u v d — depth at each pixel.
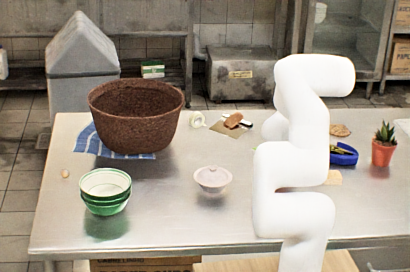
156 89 2.165
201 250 1.636
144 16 3.895
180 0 3.871
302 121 1.263
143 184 1.871
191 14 3.934
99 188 1.757
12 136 3.806
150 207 1.765
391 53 4.486
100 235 1.642
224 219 1.727
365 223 1.729
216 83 4.233
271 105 4.332
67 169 1.930
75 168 1.937
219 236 1.657
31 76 4.217
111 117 1.904
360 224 1.724
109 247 1.601
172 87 2.125
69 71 3.115
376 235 1.681
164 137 1.991
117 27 3.910
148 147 1.984
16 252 2.825
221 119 2.247
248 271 1.549
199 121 2.211
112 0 3.825
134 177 1.904
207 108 4.252
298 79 1.271
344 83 1.308
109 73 3.159
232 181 1.903
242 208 1.777
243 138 2.151
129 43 4.638
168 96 2.146
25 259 2.785
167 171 1.942
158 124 1.940
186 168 1.962
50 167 1.937
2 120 3.992
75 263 2.475
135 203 1.780
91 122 2.214
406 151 2.109
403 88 4.698
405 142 2.168
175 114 1.980
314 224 1.267
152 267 2.194
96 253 1.604
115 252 1.609
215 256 2.548
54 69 3.092
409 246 1.713
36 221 1.685
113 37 4.375
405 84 4.770
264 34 4.718
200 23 4.624
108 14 3.864
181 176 1.918
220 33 4.677
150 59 4.619
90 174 1.746
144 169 1.947
